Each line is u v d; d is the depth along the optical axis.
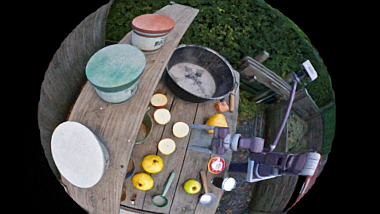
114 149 0.245
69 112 1.209
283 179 1.303
